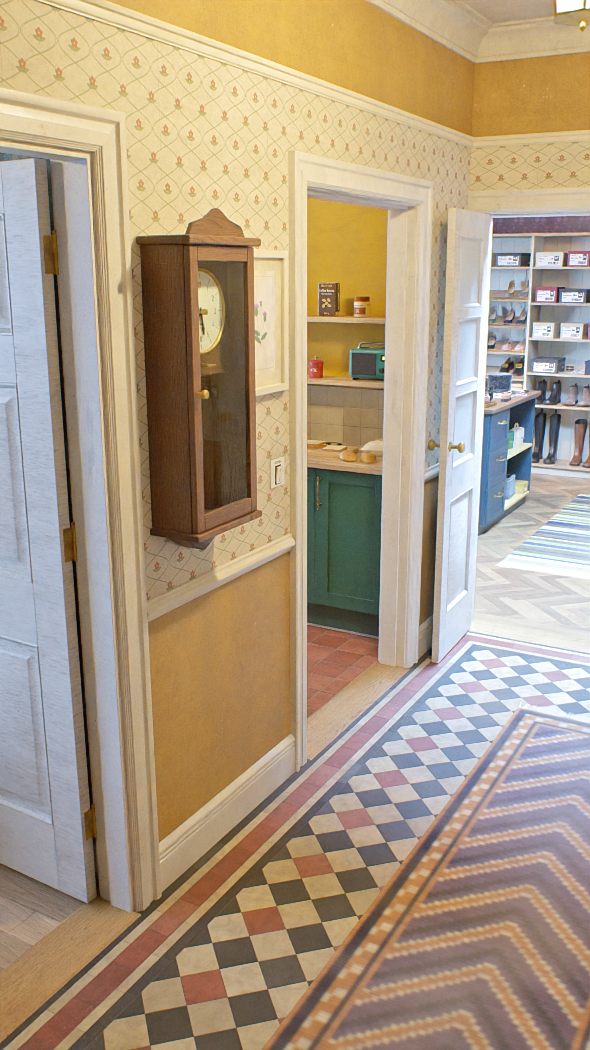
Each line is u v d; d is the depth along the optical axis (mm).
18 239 2260
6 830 2843
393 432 4112
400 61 3522
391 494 4187
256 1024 2281
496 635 4762
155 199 2376
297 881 2831
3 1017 2294
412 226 3864
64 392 2502
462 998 2355
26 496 2451
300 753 3485
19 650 2631
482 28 3974
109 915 2673
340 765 3507
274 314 2935
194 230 2307
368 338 4758
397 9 3399
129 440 2384
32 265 2255
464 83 4116
